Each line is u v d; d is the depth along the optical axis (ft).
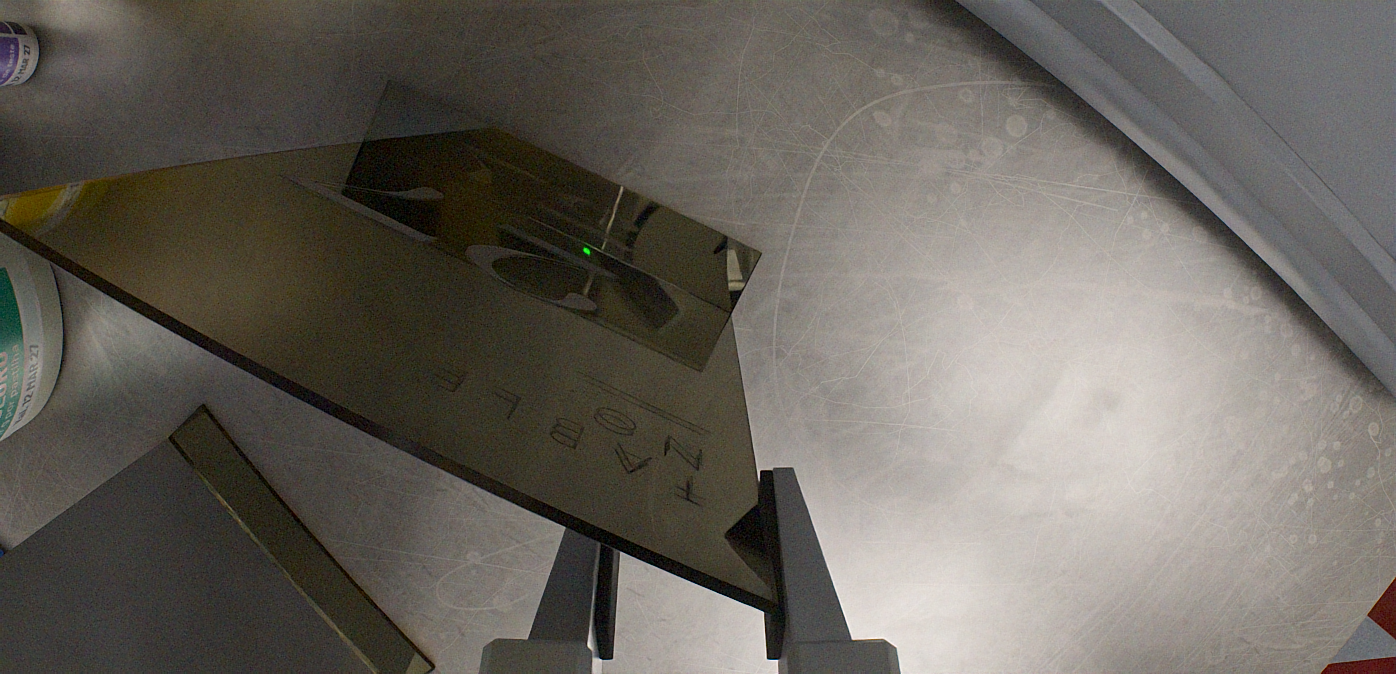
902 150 0.923
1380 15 0.676
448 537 1.029
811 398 0.986
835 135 0.921
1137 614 1.050
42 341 0.922
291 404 0.994
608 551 0.435
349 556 1.037
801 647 0.362
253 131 0.922
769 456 1.001
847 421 0.991
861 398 0.985
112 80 0.906
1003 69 0.902
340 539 1.032
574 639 0.377
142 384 0.991
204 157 0.928
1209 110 0.619
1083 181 0.927
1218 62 0.694
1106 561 1.031
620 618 1.050
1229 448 0.997
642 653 1.061
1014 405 0.986
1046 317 0.962
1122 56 0.654
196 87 0.910
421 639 1.062
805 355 0.975
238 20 0.893
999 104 0.910
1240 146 0.636
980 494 1.011
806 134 0.921
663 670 1.067
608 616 0.406
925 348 0.972
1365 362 0.841
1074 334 0.966
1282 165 0.605
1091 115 0.911
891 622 1.049
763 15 0.893
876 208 0.938
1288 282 0.824
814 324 0.967
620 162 0.930
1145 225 0.937
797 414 0.990
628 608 1.047
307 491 1.018
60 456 1.016
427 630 1.059
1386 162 0.708
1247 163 0.657
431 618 1.055
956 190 0.932
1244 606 1.050
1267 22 0.683
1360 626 4.241
